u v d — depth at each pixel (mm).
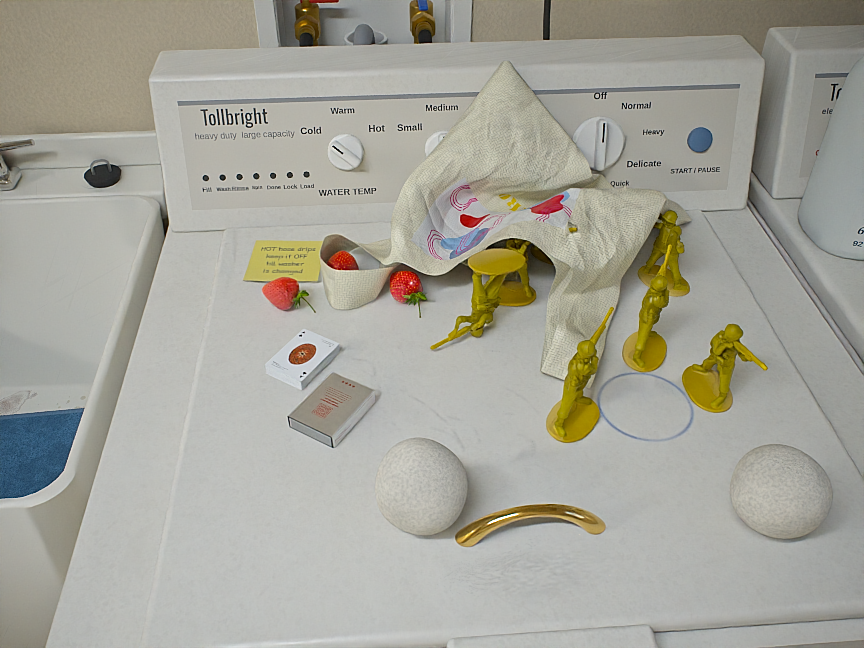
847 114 829
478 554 589
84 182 1120
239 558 586
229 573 577
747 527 607
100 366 844
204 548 592
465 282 831
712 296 815
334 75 875
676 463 653
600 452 662
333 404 681
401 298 788
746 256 900
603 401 705
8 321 1196
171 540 597
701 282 832
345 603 559
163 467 674
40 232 1112
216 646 536
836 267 885
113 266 1153
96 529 628
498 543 596
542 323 783
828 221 880
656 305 708
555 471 647
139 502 647
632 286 827
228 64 887
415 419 688
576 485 636
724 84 907
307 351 734
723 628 567
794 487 559
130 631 565
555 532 603
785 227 950
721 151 937
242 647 536
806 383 750
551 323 757
